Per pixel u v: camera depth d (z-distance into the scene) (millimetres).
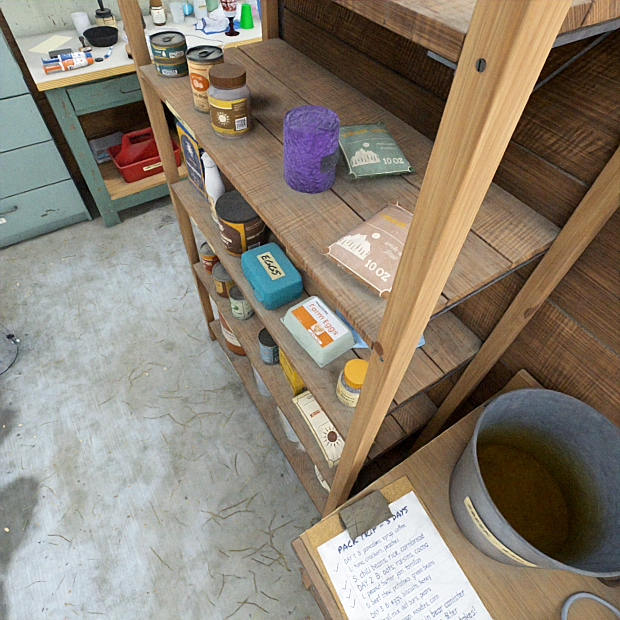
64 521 1523
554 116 628
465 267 621
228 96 815
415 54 803
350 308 566
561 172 654
